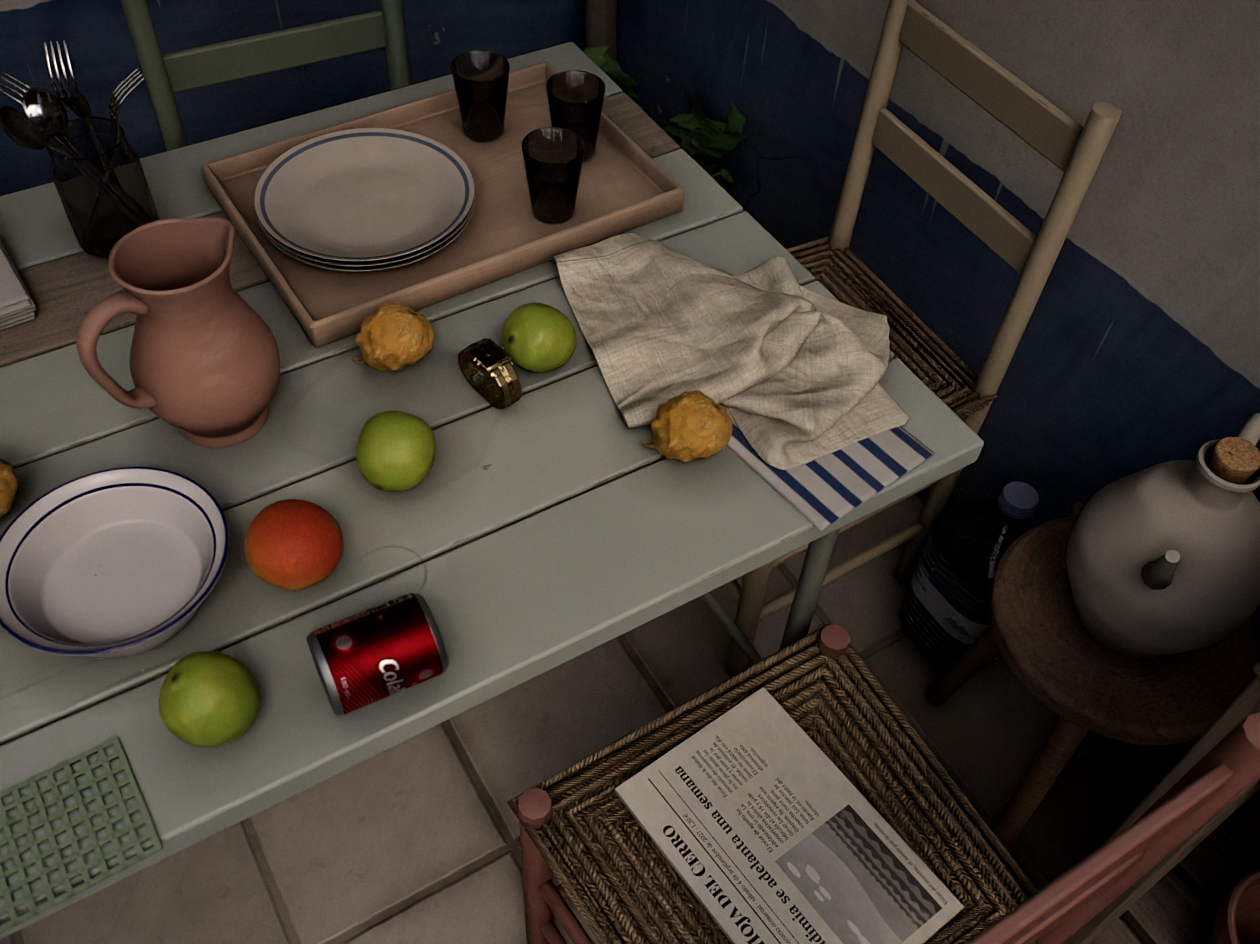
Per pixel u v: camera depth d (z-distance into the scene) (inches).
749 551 39.19
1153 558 45.25
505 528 39.40
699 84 83.61
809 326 43.71
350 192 49.30
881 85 60.19
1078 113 55.56
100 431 41.41
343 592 37.54
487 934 59.16
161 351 37.32
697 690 68.63
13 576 35.54
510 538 39.12
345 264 45.62
